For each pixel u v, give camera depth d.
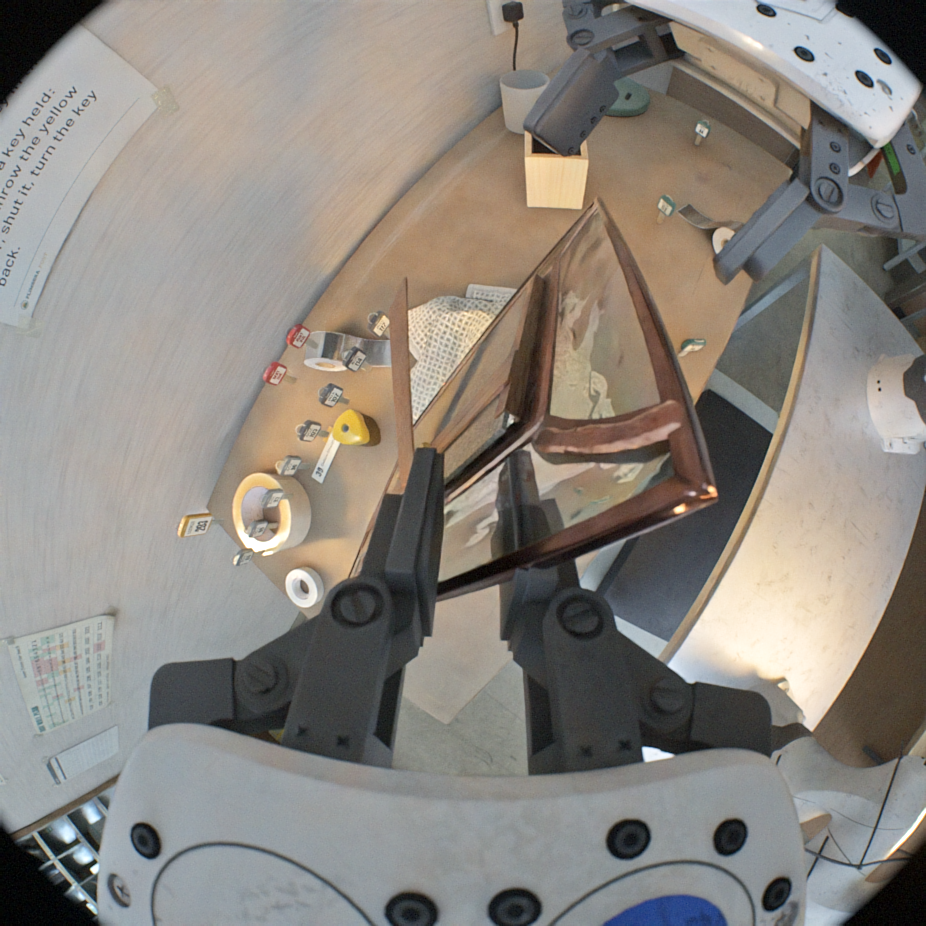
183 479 0.461
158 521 0.445
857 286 0.353
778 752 0.248
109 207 0.155
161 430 0.377
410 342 0.448
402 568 0.059
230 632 0.875
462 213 0.451
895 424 0.304
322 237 0.428
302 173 0.321
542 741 0.055
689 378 0.395
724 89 0.056
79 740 0.318
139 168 0.154
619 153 0.411
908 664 0.512
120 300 0.229
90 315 0.203
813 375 0.382
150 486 0.400
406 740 1.371
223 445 0.512
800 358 0.406
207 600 0.687
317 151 0.311
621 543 1.110
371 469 0.461
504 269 0.438
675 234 0.398
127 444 0.330
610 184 0.414
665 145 0.396
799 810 0.155
